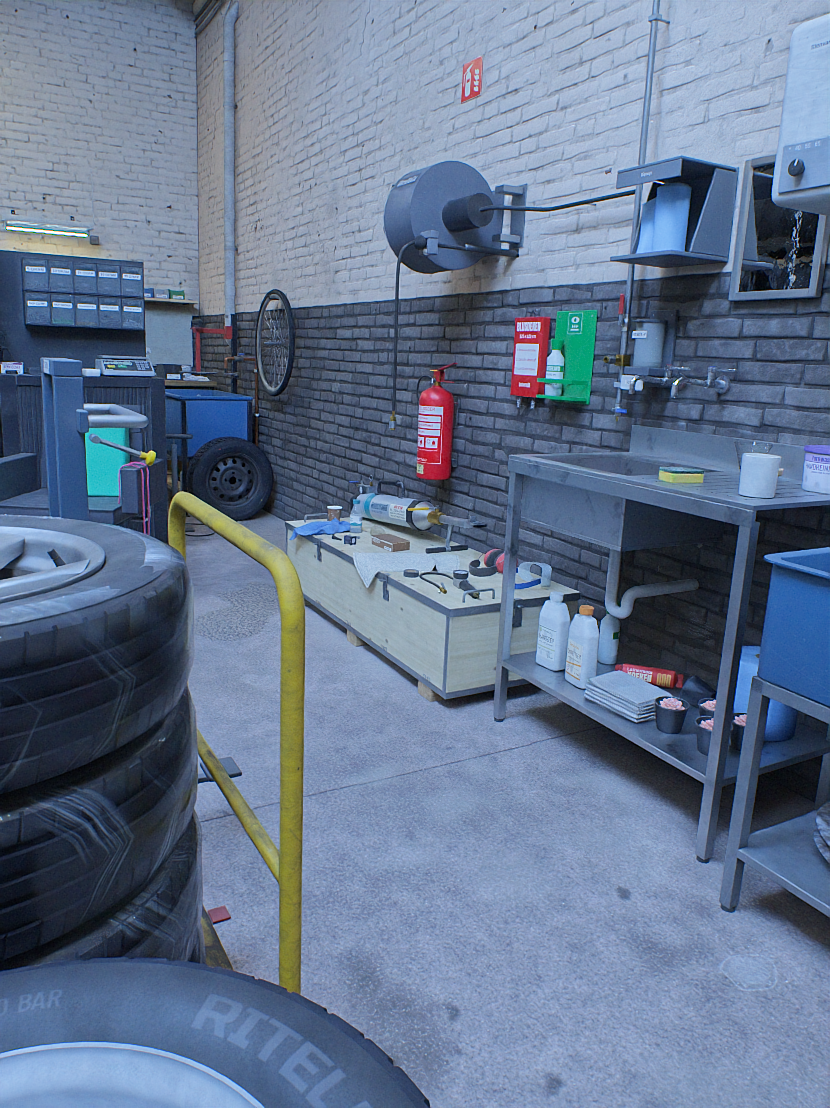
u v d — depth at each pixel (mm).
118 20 6475
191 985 584
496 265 3377
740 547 1808
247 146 5887
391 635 3047
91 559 1040
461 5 3455
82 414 1501
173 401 5805
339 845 1986
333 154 4653
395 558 3281
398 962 1608
